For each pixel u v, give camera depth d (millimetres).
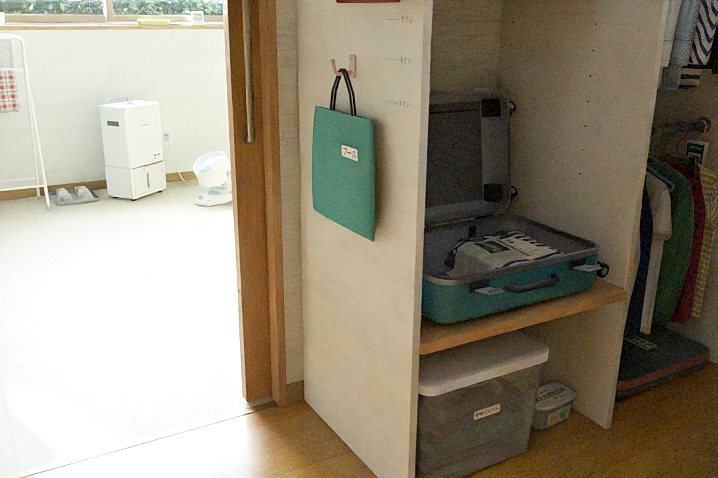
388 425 1648
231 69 1760
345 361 1799
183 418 1981
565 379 2055
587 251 1703
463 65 2054
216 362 2297
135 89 4427
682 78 1870
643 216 1976
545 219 2029
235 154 1827
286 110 1814
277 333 1971
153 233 3613
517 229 2004
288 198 1886
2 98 3765
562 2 1854
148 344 2416
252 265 1940
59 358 2314
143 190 4257
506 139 1986
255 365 2033
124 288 2899
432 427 1691
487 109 2003
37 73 4127
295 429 1934
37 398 2076
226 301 2778
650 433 1929
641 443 1884
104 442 1868
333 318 1823
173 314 2656
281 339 1983
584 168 1874
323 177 1650
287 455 1820
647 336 2342
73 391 2116
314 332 1942
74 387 2138
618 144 1766
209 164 4108
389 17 1391
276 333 1974
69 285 2925
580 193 1899
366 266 1626
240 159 1837
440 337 1533
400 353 1550
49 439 1879
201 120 4693
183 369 2251
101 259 3232
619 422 1980
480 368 1651
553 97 1932
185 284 2946
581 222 1911
